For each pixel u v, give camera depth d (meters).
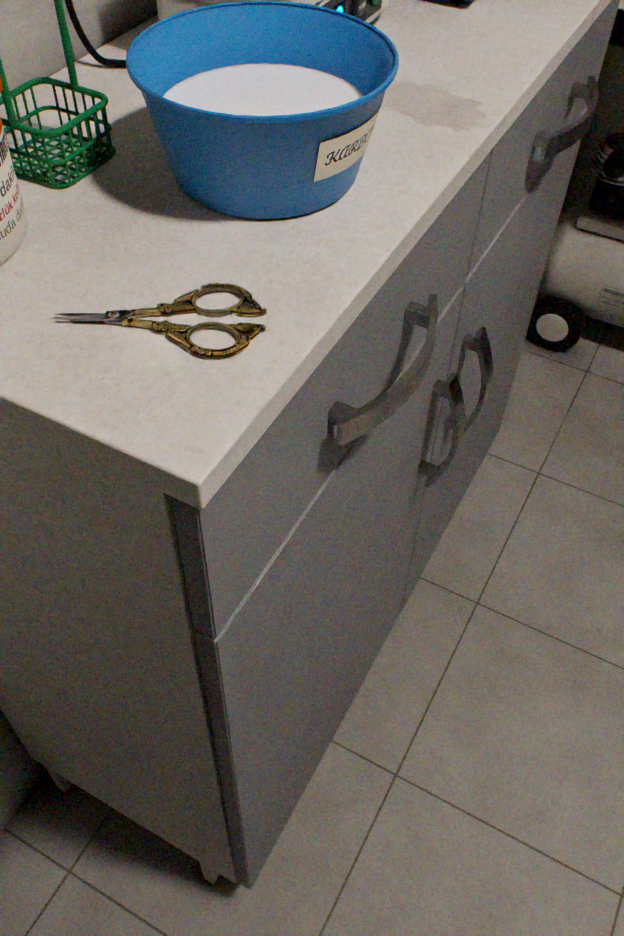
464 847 1.122
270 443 0.487
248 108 0.560
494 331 1.056
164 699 0.662
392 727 1.232
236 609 0.554
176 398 0.438
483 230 0.780
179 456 0.410
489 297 0.936
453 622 1.352
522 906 1.075
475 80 0.695
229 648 0.566
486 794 1.170
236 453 0.426
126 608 0.567
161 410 0.431
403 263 0.590
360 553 0.835
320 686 0.912
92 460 0.444
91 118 0.596
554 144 0.820
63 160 0.557
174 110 0.490
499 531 1.477
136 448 0.414
